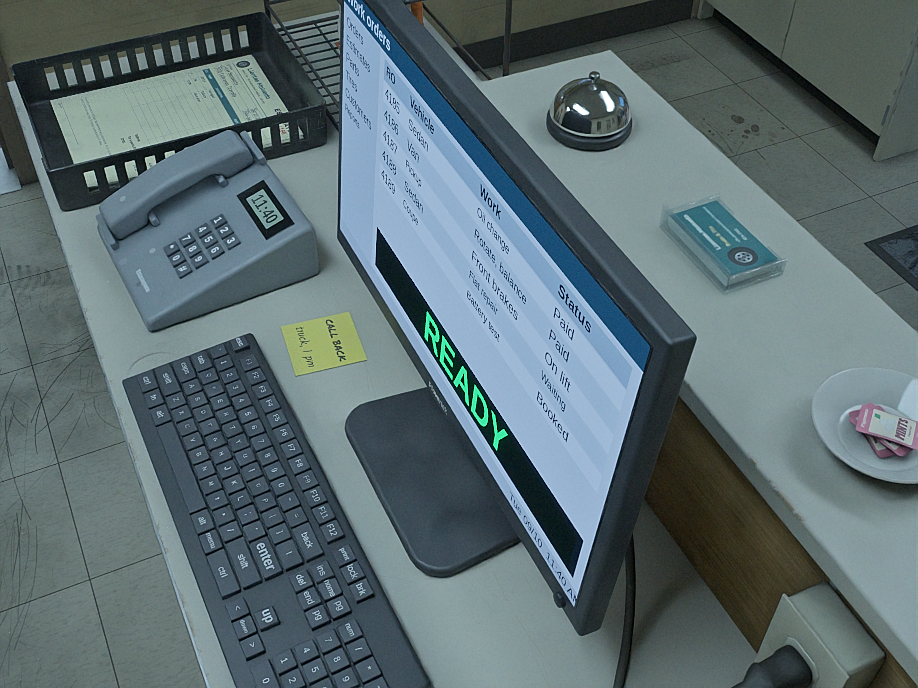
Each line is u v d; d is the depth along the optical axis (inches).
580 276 25.67
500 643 35.19
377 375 43.49
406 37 31.87
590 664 34.71
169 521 38.40
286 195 47.08
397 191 35.53
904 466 30.07
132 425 41.49
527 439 30.79
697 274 36.09
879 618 27.21
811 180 114.89
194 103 56.22
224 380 42.03
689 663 34.77
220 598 35.71
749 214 38.38
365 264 40.50
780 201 112.28
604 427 26.40
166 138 54.00
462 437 35.64
